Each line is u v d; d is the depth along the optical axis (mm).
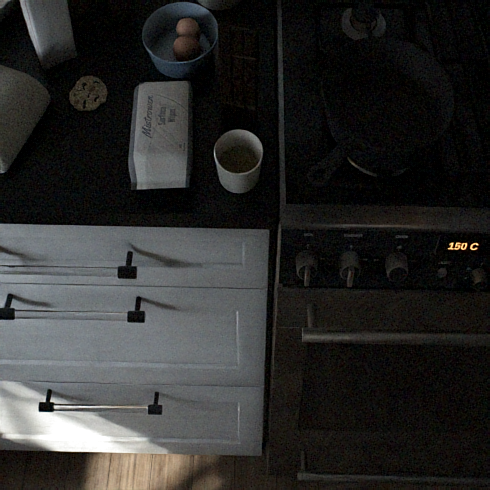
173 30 1246
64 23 1150
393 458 1590
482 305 1136
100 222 1022
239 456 1759
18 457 1753
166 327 1275
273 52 1221
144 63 1202
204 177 1047
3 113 1050
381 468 1631
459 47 1189
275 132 1106
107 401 1484
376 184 1038
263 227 1023
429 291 1118
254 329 1260
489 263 1067
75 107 1127
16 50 1220
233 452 1638
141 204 1015
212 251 1114
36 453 1760
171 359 1355
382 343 1110
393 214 1028
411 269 1082
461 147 1108
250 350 1312
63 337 1306
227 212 1007
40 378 1405
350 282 1050
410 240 1032
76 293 1192
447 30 1285
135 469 1737
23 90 1082
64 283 1172
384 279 1102
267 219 1010
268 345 1340
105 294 1192
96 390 1436
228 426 1557
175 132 1027
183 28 1191
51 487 1710
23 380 1412
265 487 1713
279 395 1368
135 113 1056
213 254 1119
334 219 1022
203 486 1714
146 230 1069
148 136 1022
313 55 1240
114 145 1085
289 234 1028
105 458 1753
